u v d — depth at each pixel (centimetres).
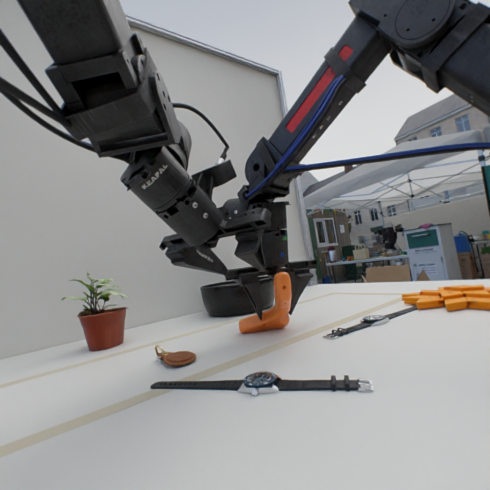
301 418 21.1
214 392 27.8
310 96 38.2
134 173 28.8
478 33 26.6
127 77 19.6
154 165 25.6
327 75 36.5
